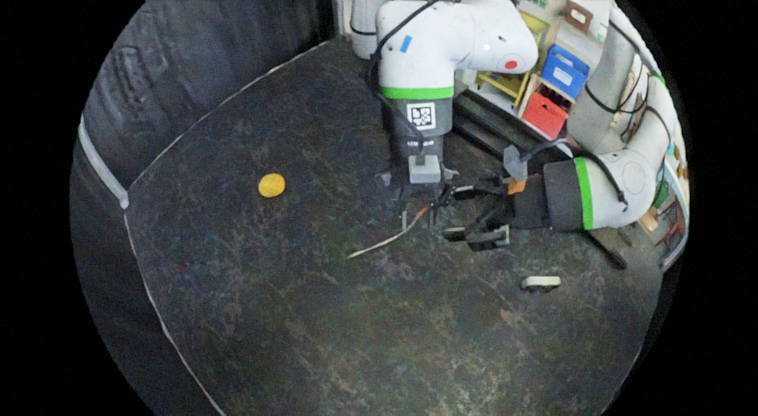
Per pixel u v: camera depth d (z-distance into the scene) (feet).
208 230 2.407
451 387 1.732
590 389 1.469
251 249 2.318
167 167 2.839
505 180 1.441
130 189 2.698
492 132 2.971
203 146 2.970
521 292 2.086
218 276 2.181
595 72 1.637
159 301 2.002
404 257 2.281
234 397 1.629
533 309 2.001
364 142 2.892
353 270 2.232
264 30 3.113
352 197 2.567
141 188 2.695
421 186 1.487
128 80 1.857
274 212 2.500
